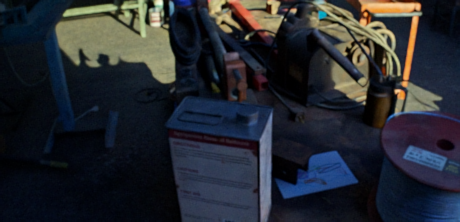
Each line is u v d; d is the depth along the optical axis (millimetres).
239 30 1536
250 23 1731
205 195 792
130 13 4805
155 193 2308
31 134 2678
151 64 3663
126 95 3195
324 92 1330
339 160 1060
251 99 1114
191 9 1654
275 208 910
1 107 2948
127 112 2993
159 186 2360
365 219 892
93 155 2547
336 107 1253
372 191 955
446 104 3304
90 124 2741
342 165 1044
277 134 1143
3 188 2186
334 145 1114
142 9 4036
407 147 813
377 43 1358
